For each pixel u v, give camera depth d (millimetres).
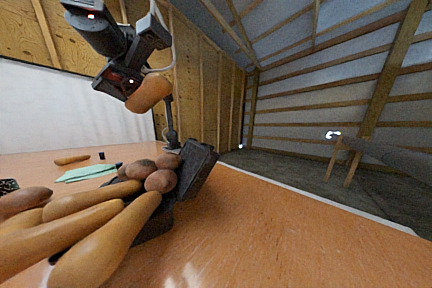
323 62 2278
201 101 2218
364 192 1350
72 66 1031
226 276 145
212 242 187
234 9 1891
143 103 217
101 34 163
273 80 2986
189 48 1859
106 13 161
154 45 189
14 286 135
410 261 162
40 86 793
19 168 501
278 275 146
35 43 881
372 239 194
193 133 2279
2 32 785
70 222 133
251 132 3614
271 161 2531
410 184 1547
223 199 297
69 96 892
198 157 244
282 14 1896
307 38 2168
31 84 765
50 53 894
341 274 147
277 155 3062
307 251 174
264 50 2623
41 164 554
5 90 705
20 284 136
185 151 351
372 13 1688
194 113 2200
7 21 791
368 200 1203
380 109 1802
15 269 99
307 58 2436
